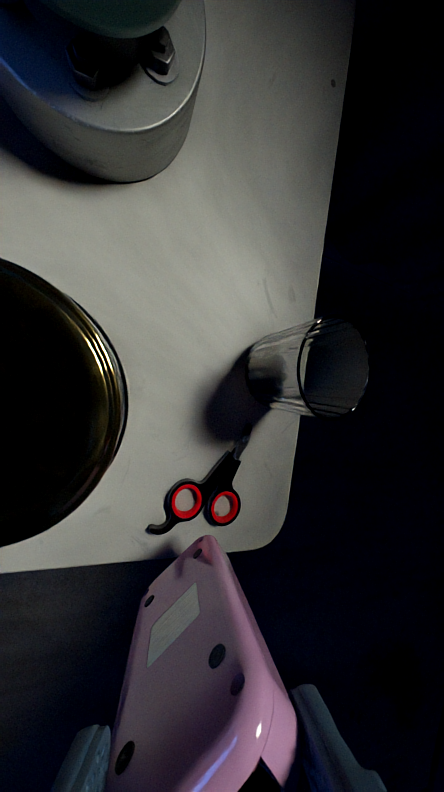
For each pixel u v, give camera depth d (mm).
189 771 77
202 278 239
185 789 75
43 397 86
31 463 87
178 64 170
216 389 255
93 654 967
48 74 149
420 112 567
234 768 75
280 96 247
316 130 264
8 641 861
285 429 290
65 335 86
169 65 165
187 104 179
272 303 267
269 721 82
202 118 224
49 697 928
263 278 260
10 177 183
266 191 252
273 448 287
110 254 210
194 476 257
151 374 232
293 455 298
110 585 962
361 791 69
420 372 1455
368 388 1325
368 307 1267
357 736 1611
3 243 185
